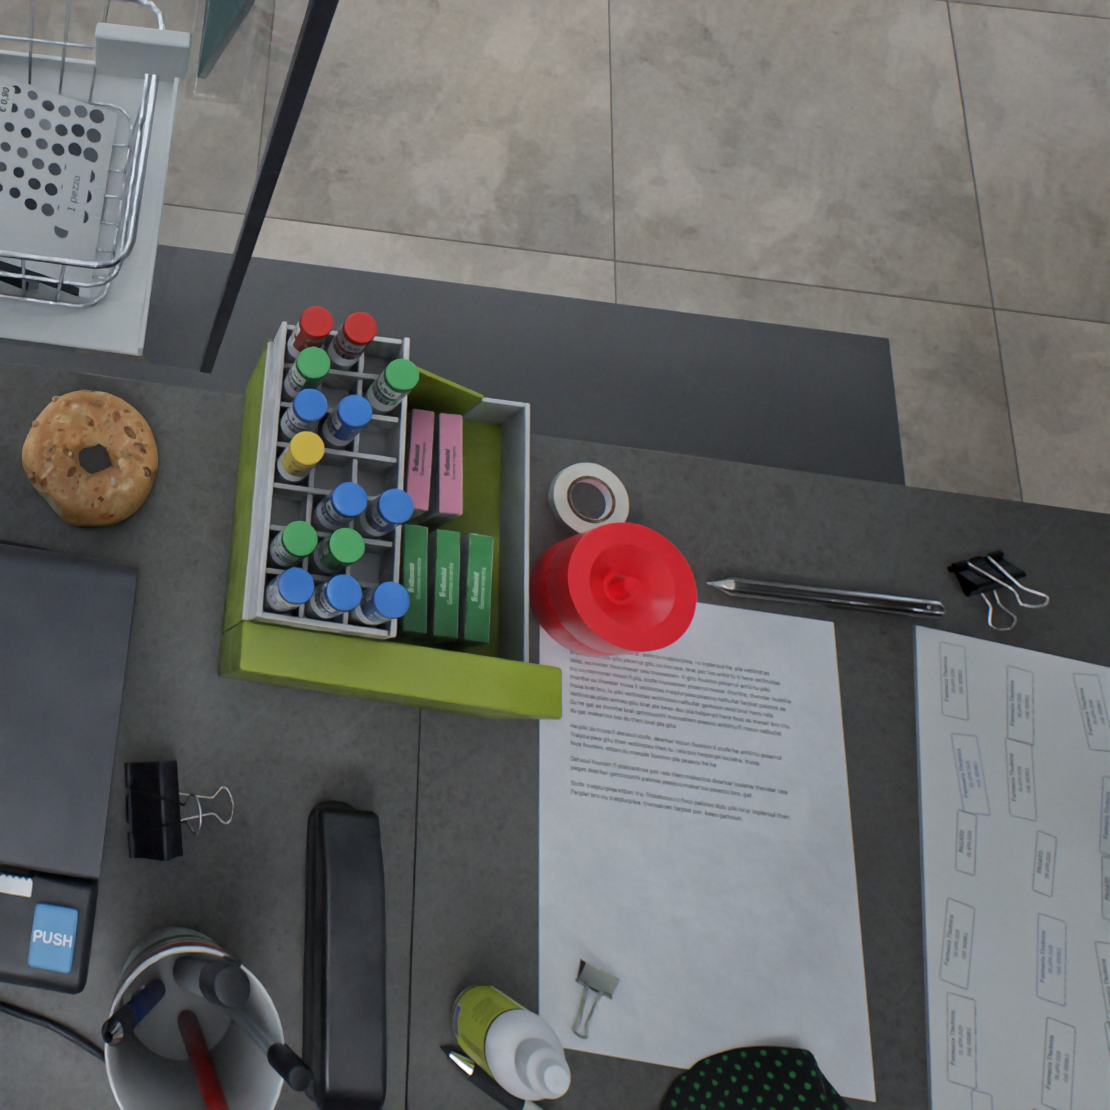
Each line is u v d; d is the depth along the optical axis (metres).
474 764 0.624
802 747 0.624
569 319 0.939
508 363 0.927
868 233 1.746
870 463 0.892
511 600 0.630
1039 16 1.881
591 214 1.765
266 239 1.759
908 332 1.687
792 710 0.631
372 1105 0.534
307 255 1.748
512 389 0.919
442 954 0.592
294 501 0.580
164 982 0.586
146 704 0.638
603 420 0.908
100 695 0.505
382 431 0.587
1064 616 0.647
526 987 0.586
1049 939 0.587
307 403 0.528
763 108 1.827
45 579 0.525
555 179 1.788
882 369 0.920
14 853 0.482
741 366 0.922
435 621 0.606
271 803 0.619
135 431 0.670
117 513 0.656
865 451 0.896
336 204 1.778
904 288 1.712
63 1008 0.586
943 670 0.635
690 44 1.873
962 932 0.589
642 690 0.636
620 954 0.590
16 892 0.479
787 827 0.610
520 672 0.544
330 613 0.512
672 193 1.775
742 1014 0.580
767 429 0.903
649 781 0.620
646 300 1.712
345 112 1.837
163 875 0.607
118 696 0.505
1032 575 0.656
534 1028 0.519
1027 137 1.801
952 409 1.644
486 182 1.788
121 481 0.658
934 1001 0.578
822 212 1.760
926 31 1.874
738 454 0.897
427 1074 0.573
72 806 0.489
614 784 0.619
